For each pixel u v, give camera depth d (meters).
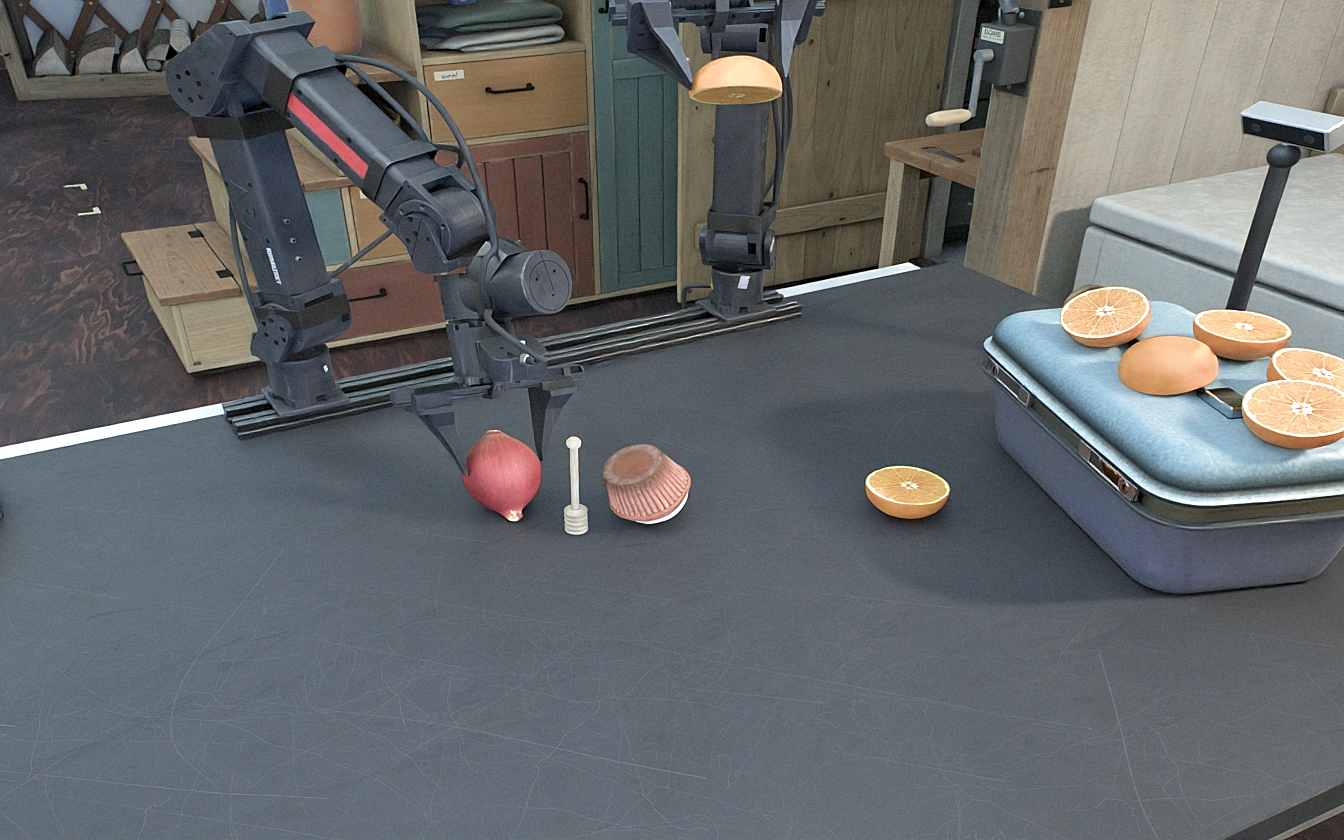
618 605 1.015
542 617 1.002
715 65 0.976
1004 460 1.227
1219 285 1.992
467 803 0.825
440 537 1.107
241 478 1.203
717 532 1.112
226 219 3.499
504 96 3.278
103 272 4.013
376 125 1.071
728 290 1.486
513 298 1.038
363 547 1.094
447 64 3.171
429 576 1.054
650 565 1.066
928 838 0.798
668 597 1.025
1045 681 0.932
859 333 1.506
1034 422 1.136
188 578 1.056
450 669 0.945
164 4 6.594
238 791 0.839
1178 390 1.015
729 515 1.137
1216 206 2.111
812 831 0.803
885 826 0.807
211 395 3.228
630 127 3.493
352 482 1.194
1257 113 1.221
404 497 1.169
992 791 0.834
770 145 3.606
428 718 0.898
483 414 1.319
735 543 1.096
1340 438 0.930
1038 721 0.894
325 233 3.251
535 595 1.028
